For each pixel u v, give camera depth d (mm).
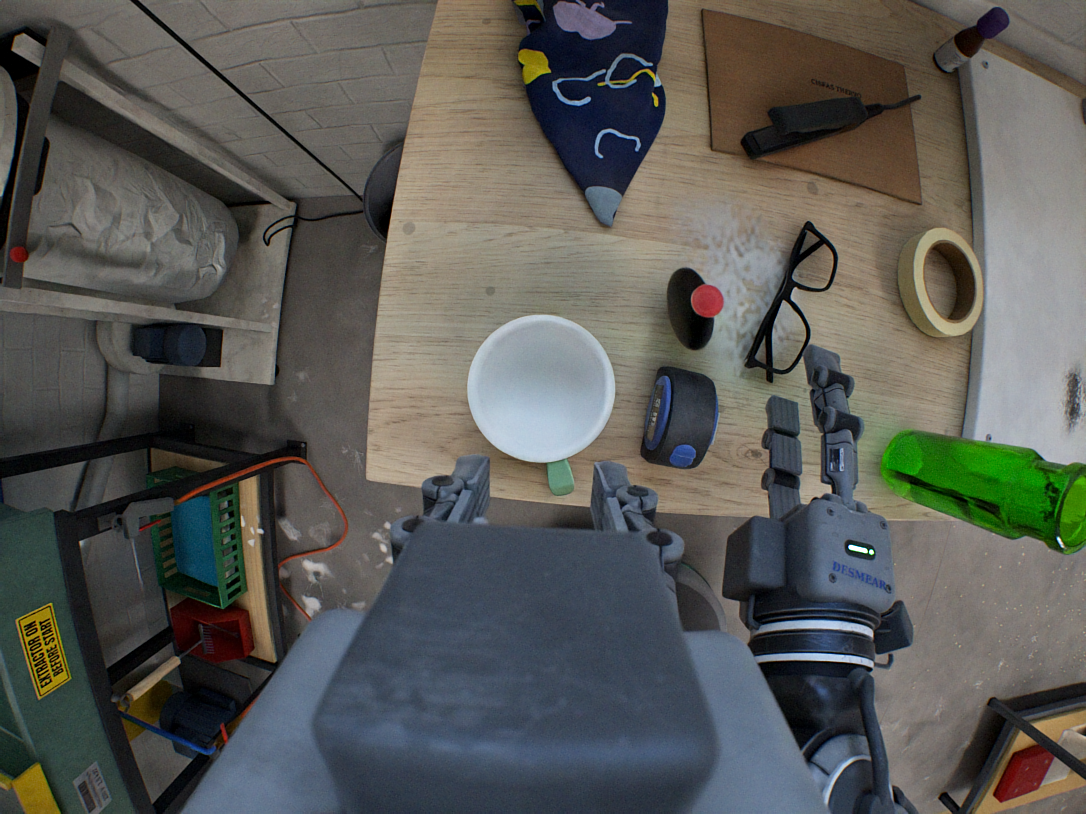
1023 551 1244
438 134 326
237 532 1078
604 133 319
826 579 153
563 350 323
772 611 169
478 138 326
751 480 345
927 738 1337
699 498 347
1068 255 294
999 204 294
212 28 432
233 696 1167
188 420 1285
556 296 337
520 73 319
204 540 1017
